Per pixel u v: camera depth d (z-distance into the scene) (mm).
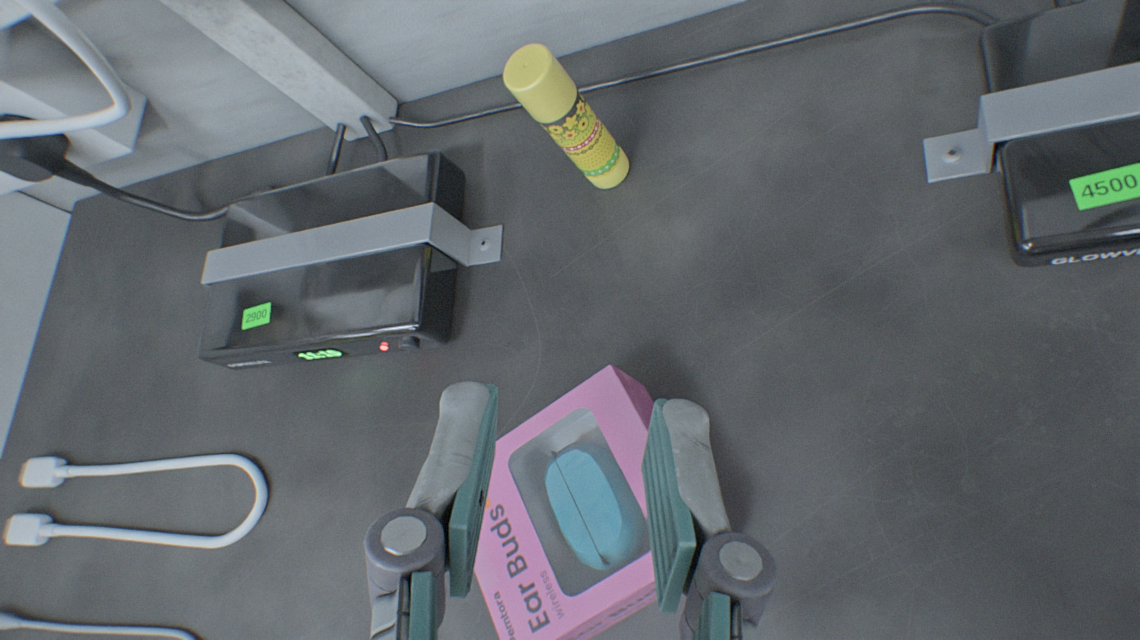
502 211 408
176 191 562
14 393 599
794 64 354
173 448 471
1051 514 253
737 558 138
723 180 352
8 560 513
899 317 296
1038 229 261
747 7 376
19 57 414
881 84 331
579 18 399
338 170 483
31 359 581
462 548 143
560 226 387
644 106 386
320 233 413
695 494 151
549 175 401
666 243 355
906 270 301
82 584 470
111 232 586
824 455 293
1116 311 263
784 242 328
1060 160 265
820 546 283
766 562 138
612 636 308
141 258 555
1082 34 275
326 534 393
